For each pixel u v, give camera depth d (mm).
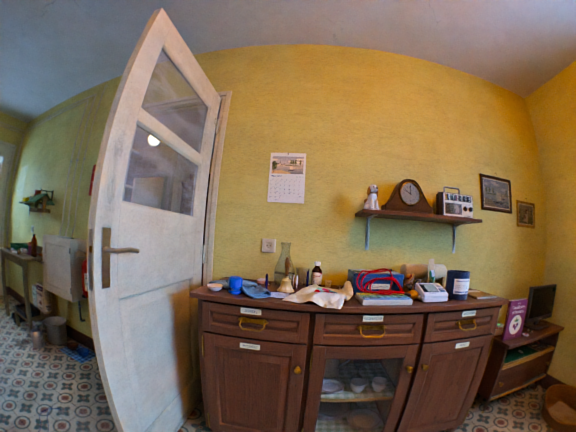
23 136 1730
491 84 1236
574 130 700
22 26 452
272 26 1219
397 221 1284
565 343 721
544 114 994
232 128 1402
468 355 794
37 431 398
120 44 1158
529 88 1041
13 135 1572
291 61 1391
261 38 1343
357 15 1042
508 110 1214
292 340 877
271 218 1352
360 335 859
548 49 556
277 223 1347
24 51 690
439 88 1285
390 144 1306
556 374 698
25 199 1495
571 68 506
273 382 875
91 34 934
